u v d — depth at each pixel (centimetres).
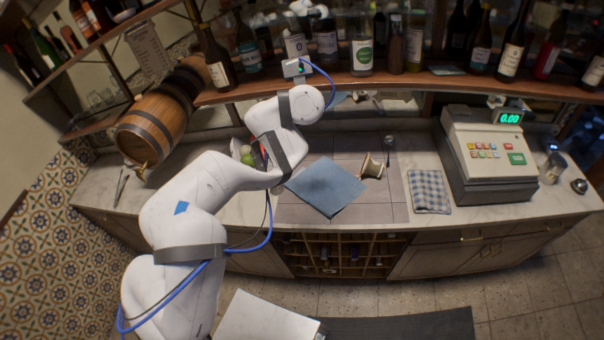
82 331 107.6
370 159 80.9
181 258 20.7
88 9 51.5
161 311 21.8
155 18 69.6
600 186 95.5
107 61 83.2
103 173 128.0
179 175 30.0
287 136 41.4
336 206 77.7
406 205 74.1
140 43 78.1
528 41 52.3
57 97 103.9
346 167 90.6
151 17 69.1
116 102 106.0
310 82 69.3
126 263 167.7
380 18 64.2
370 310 125.7
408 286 129.7
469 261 96.8
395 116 95.1
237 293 77.5
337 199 80.1
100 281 136.2
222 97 74.8
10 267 71.2
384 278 137.7
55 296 95.4
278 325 67.5
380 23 65.7
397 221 71.0
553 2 39.0
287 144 41.5
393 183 81.1
